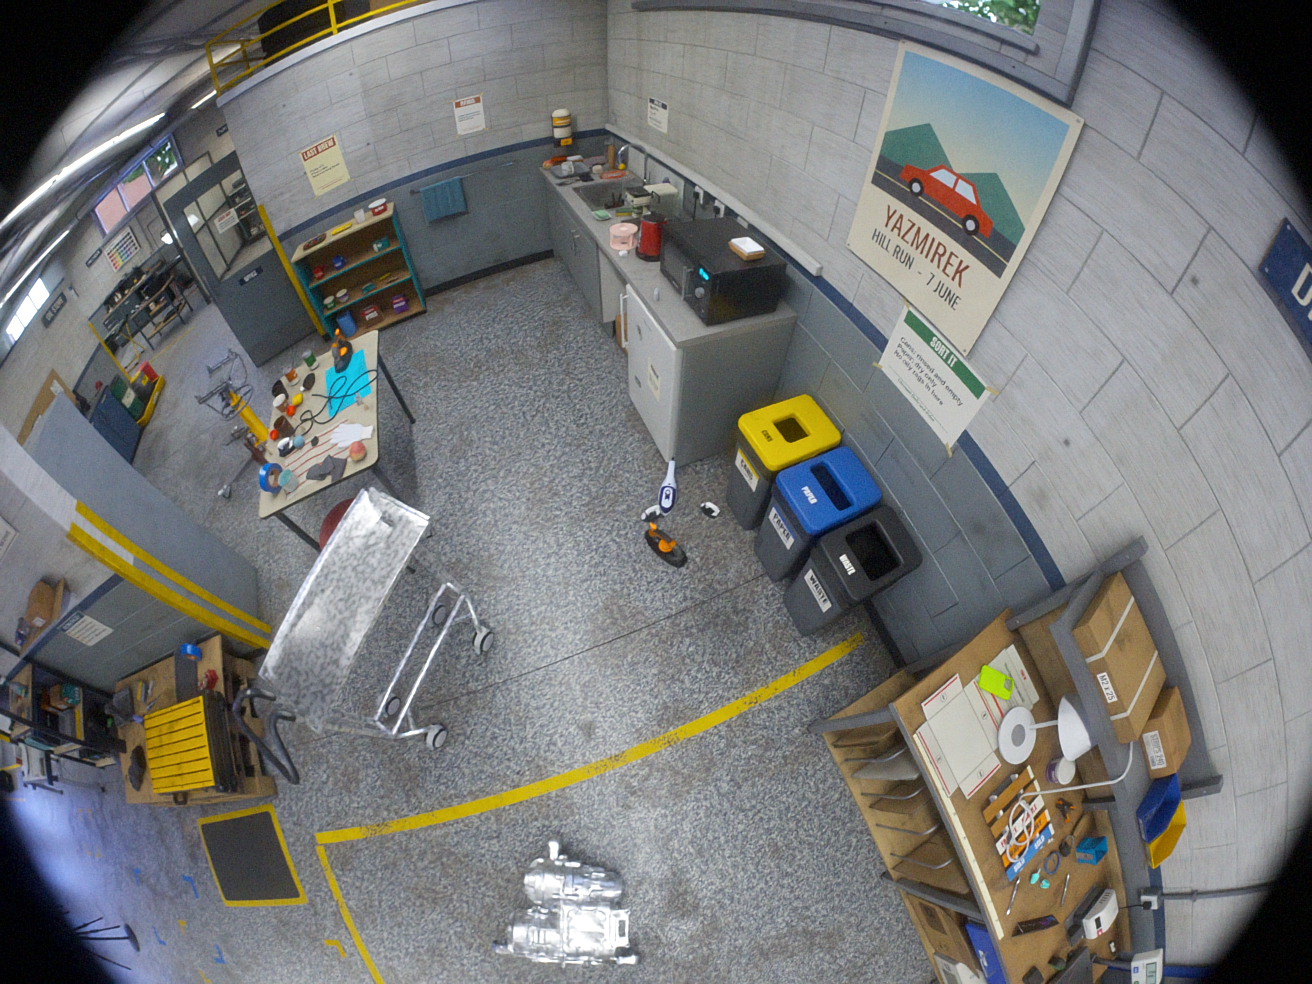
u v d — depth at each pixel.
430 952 1.206
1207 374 0.394
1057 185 0.566
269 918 1.050
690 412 2.152
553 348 2.990
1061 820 0.828
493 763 1.746
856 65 0.864
